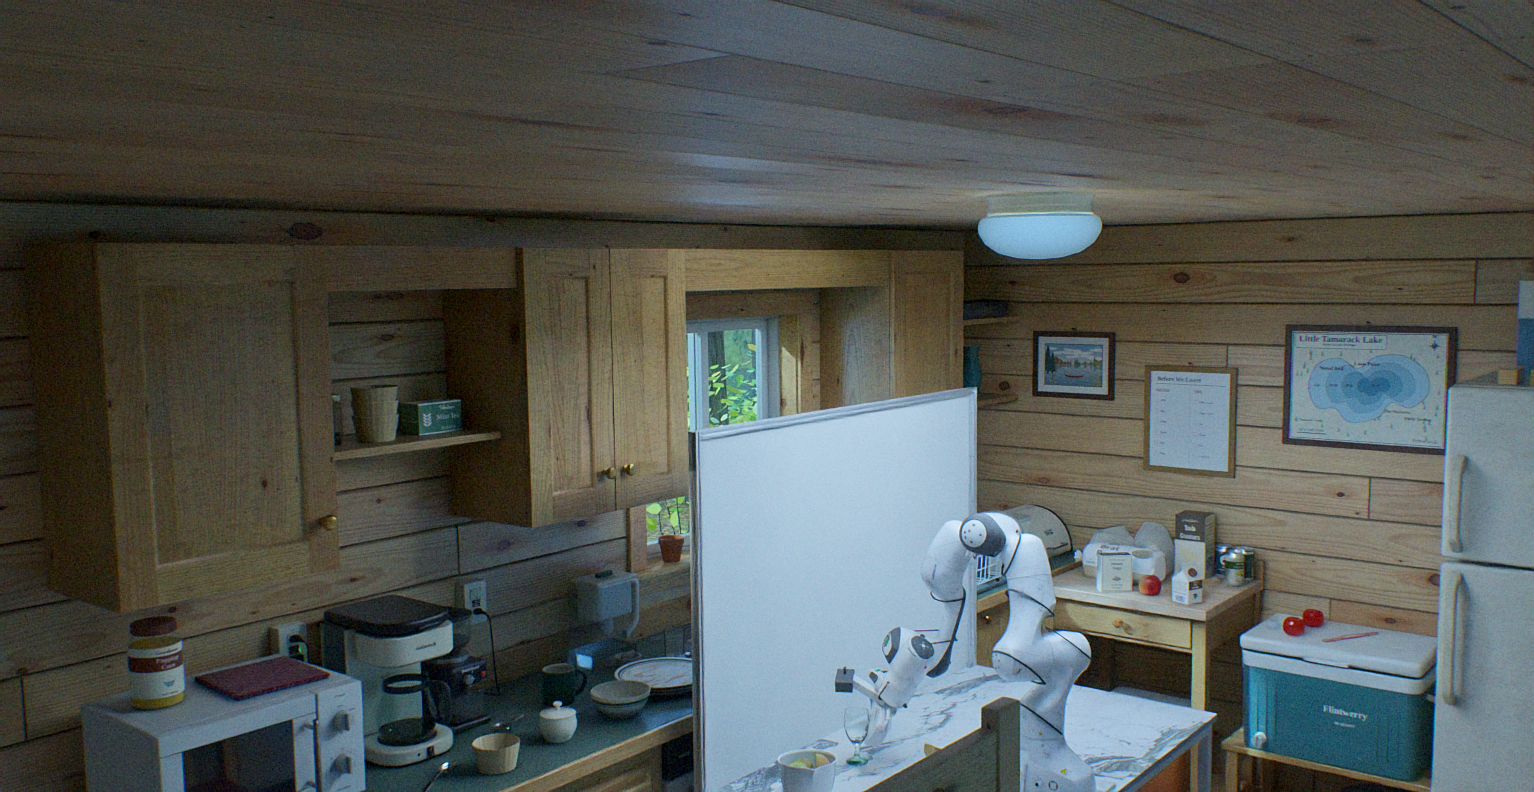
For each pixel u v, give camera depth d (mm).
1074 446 5203
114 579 2508
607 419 3457
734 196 2713
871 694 3419
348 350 3213
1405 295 4404
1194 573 4424
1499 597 3652
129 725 2565
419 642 3021
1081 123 1416
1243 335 4751
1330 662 4207
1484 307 4259
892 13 790
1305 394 4626
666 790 3329
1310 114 1366
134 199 2661
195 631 2953
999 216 2730
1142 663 5107
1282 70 1050
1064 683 3213
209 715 2614
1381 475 4501
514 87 1090
